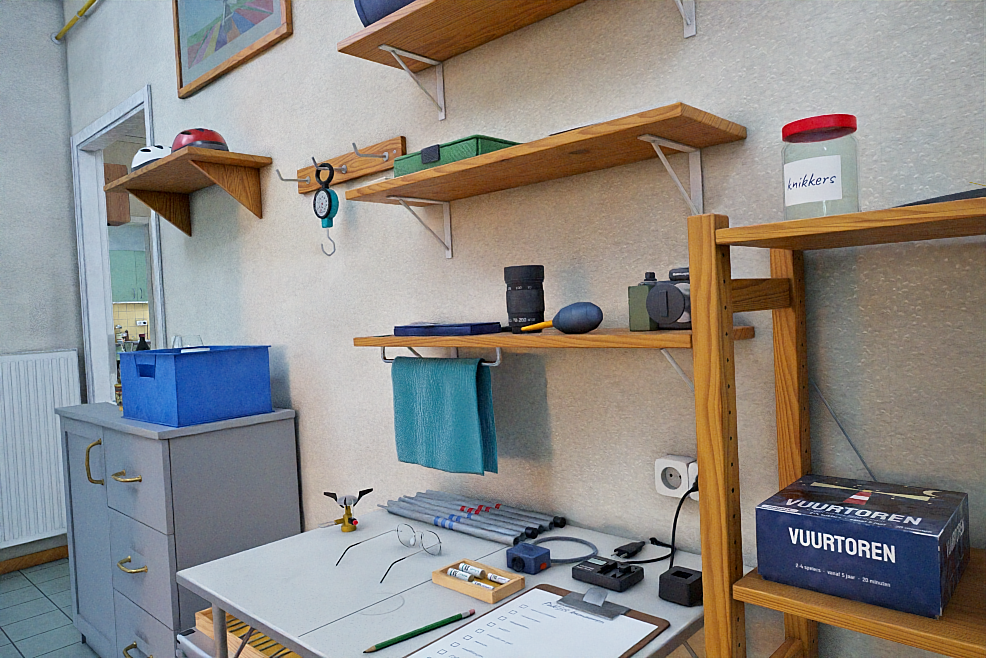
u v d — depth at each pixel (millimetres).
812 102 1021
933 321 929
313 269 1982
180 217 2510
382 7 1408
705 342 823
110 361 3476
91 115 3232
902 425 961
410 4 1300
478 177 1300
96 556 2247
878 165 965
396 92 1683
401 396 1433
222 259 2377
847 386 1008
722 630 827
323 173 1889
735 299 864
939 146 914
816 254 1028
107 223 3814
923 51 920
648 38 1202
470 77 1506
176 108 2572
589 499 1344
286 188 2061
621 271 1265
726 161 1117
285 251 2084
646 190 1221
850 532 754
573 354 1352
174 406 1842
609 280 1285
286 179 1889
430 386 1366
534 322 1224
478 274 1521
